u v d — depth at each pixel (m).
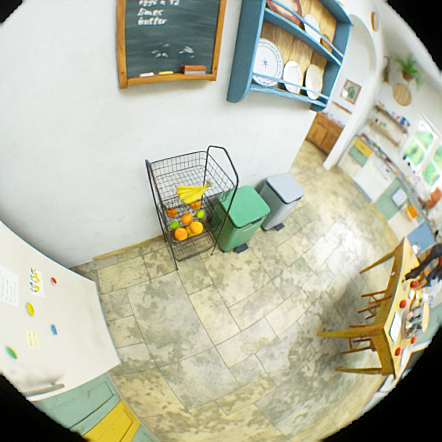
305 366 0.634
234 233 1.067
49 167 0.471
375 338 0.288
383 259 0.874
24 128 0.292
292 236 1.513
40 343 0.185
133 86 0.455
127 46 0.321
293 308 1.028
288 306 1.043
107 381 0.420
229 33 0.409
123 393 0.435
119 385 0.483
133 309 0.955
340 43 0.431
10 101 0.179
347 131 1.871
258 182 1.453
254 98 0.728
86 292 0.782
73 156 0.516
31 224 0.564
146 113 0.565
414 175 1.098
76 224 0.778
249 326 0.947
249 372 0.676
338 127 2.324
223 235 1.219
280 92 0.607
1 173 0.295
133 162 0.710
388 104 1.213
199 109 0.661
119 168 0.692
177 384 0.591
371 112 1.676
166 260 1.262
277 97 0.776
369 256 1.327
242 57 0.466
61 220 0.692
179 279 1.169
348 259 1.322
